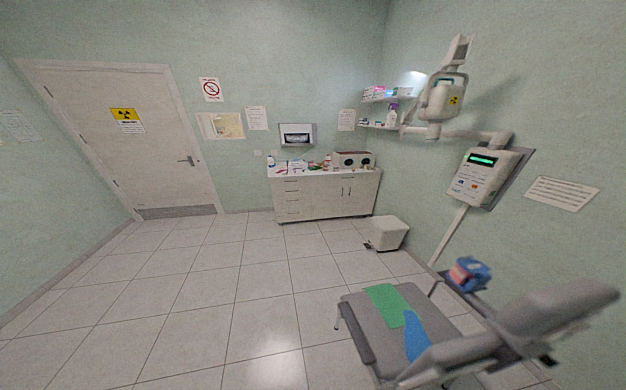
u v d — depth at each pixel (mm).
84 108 1855
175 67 1801
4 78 1556
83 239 1987
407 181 1922
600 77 749
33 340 1269
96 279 1739
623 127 717
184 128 2113
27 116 1670
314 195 2335
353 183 2341
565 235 904
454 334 882
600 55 742
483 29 1105
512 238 1114
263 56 1873
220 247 2160
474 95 1202
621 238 755
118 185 2350
